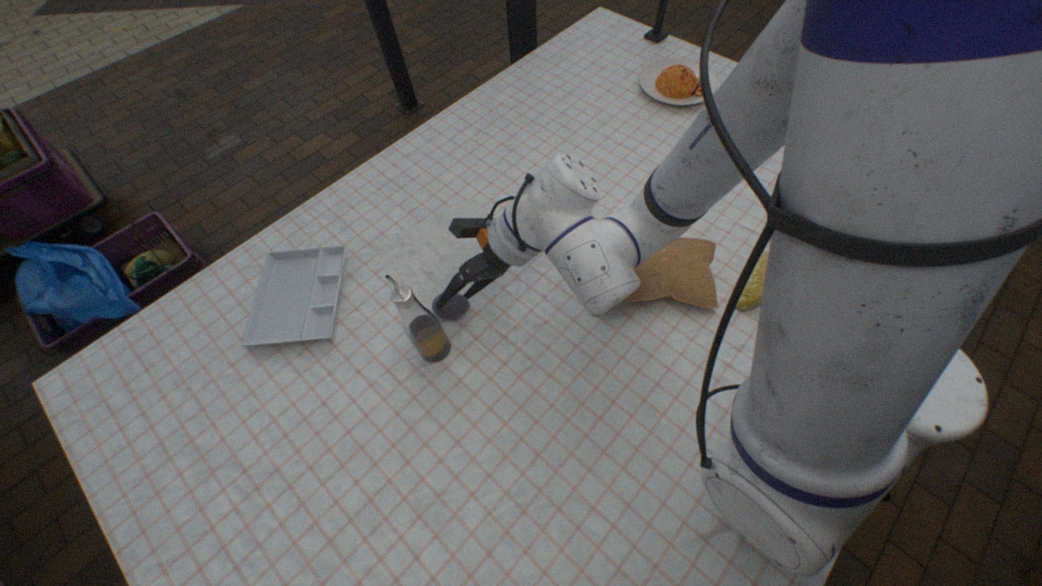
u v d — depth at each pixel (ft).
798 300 0.936
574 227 2.062
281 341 2.726
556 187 2.012
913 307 0.782
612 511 2.247
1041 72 0.506
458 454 2.419
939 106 0.565
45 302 4.902
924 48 0.538
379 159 3.672
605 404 2.535
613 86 4.077
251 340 2.779
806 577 2.083
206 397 2.639
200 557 2.203
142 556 2.214
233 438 2.506
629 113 3.869
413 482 2.352
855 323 0.859
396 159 3.665
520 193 2.079
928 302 0.768
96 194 6.655
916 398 0.996
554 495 2.295
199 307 2.973
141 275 5.538
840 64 0.628
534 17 4.840
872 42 0.576
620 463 2.366
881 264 0.749
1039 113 0.536
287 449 2.464
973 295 0.758
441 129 3.844
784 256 0.927
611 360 2.674
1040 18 0.474
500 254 2.306
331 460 2.425
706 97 1.046
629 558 2.138
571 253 2.067
